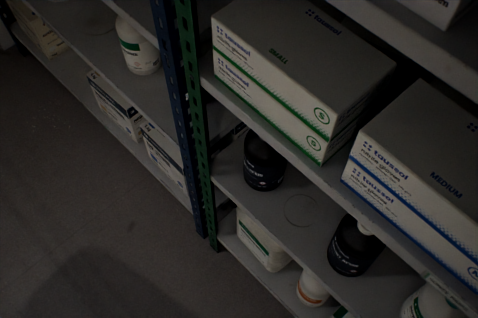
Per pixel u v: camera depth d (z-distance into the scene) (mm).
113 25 1382
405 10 439
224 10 712
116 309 1546
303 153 758
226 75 789
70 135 1859
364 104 683
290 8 715
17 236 1661
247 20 703
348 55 673
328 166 747
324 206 1118
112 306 1551
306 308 1408
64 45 1838
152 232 1673
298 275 1454
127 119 1555
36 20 1679
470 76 411
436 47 419
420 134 611
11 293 1567
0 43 2021
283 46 679
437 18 423
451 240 610
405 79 831
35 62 2030
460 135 611
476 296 654
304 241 1076
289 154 765
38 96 1946
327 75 655
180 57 870
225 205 1725
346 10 471
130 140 1676
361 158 650
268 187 1112
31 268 1607
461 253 618
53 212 1705
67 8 1412
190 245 1652
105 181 1766
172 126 1219
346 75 656
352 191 725
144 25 885
